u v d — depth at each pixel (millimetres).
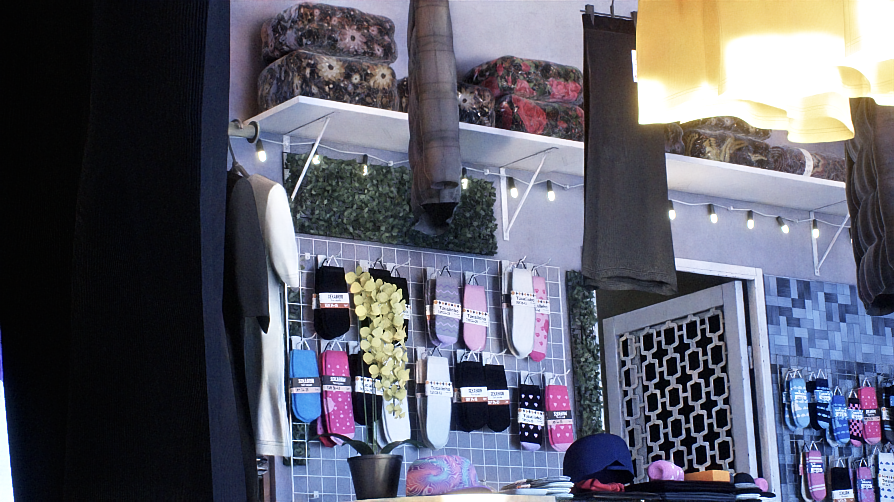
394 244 6309
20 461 784
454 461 4880
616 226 5261
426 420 6107
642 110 3495
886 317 7640
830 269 7512
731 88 3304
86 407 721
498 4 6782
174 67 736
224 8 786
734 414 7219
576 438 6599
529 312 6433
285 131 6111
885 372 7573
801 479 7185
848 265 7578
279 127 6067
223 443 748
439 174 4695
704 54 3524
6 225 817
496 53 6732
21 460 784
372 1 6459
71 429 724
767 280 7288
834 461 7254
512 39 6788
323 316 5987
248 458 3451
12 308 805
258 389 3611
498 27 6761
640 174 5345
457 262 6450
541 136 6367
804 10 3405
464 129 6186
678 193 7113
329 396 5932
